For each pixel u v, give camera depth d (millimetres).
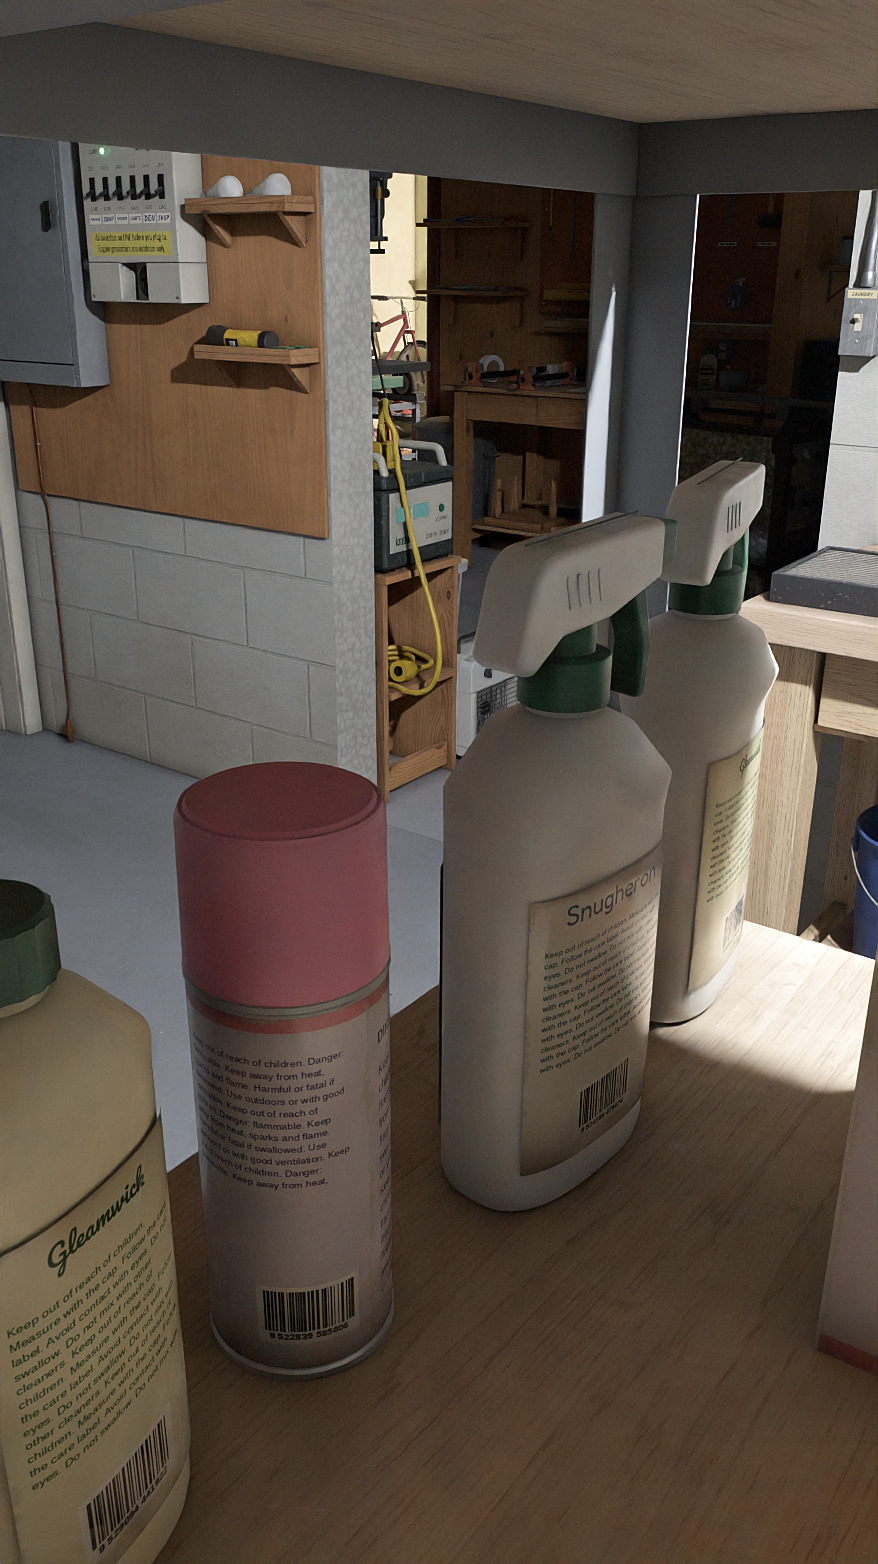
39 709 3811
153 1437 351
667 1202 513
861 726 1805
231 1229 412
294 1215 403
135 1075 311
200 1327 451
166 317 3018
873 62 442
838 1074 595
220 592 3209
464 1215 505
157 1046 2288
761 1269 478
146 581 3365
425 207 9987
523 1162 492
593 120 601
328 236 2699
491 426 6176
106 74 387
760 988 666
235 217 2803
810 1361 438
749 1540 376
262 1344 426
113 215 2902
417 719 3566
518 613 426
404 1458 401
